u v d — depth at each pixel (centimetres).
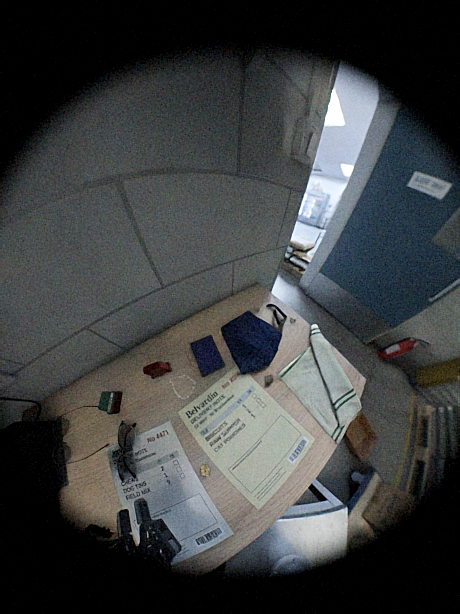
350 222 74.0
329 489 31.7
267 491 11.6
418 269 44.1
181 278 28.0
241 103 7.0
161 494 9.8
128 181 9.6
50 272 8.7
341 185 369.2
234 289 46.2
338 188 389.0
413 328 65.5
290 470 14.2
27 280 6.4
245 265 40.1
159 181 11.9
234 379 28.1
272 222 32.5
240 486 12.5
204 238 24.3
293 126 11.9
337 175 338.5
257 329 35.7
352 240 80.6
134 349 30.8
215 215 21.7
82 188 6.6
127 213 12.4
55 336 12.9
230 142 11.8
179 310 35.1
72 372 19.2
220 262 32.4
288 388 26.6
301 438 18.5
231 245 30.4
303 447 17.2
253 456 16.7
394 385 72.0
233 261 35.3
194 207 18.2
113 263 15.6
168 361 29.9
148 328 31.2
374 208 52.9
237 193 20.3
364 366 91.0
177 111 5.8
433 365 48.7
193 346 32.0
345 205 71.5
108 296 18.2
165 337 34.5
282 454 16.7
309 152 16.0
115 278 17.4
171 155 10.0
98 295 16.6
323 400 23.8
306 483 11.9
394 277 62.3
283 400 24.7
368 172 42.6
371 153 32.7
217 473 14.3
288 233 41.4
